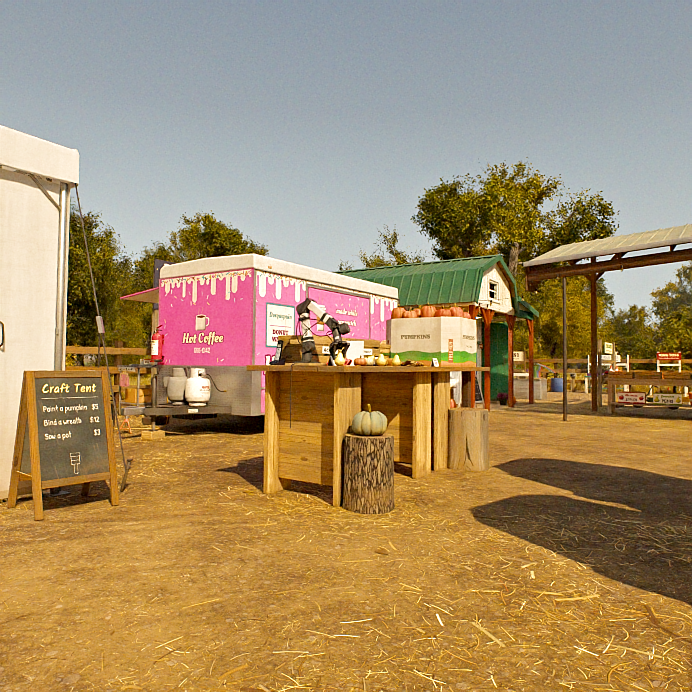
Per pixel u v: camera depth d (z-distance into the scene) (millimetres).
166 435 6990
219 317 7198
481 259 11366
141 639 1829
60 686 1560
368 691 1551
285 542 2833
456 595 2205
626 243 9586
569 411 11405
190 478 4395
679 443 6716
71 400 3486
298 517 3306
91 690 1542
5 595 2163
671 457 5648
